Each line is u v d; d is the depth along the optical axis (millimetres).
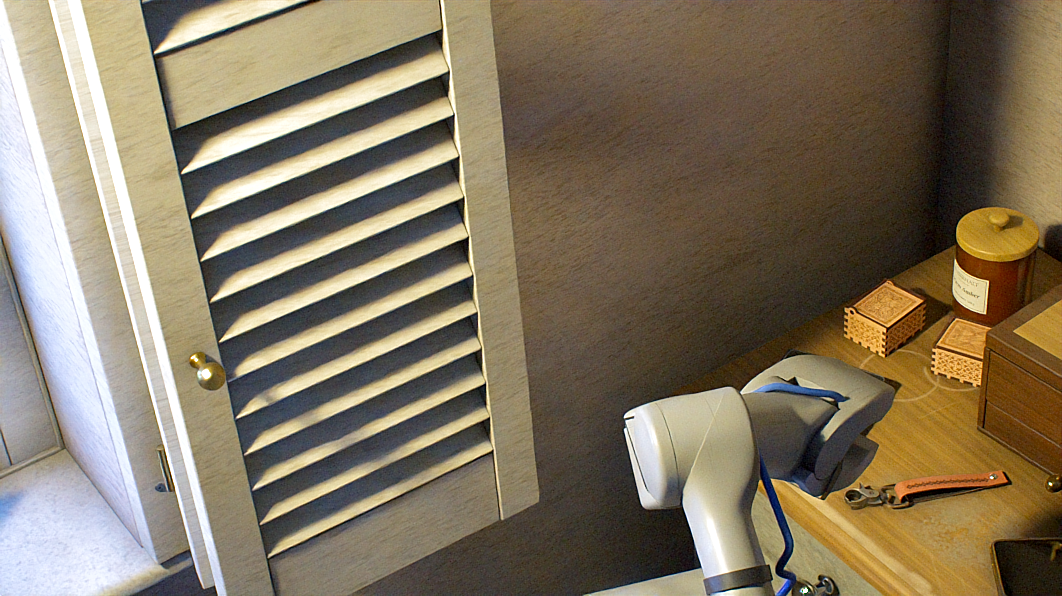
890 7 2018
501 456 1715
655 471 1249
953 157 2177
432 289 1569
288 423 1562
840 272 2192
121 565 1767
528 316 1930
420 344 1609
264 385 1532
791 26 1945
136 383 1641
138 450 1678
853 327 1978
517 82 1769
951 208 2218
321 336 1530
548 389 2002
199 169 1404
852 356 1971
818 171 2081
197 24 1329
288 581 1649
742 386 1947
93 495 1845
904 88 2097
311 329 1526
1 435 1856
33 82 1444
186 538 1762
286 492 1604
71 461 1885
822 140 2060
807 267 2152
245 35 1351
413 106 1474
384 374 1596
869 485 1822
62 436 1891
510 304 1625
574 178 1872
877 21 2017
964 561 1736
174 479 1641
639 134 1895
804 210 2100
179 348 1456
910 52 2073
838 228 2150
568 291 1946
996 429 1846
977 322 1938
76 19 1288
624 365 2053
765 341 2174
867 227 2180
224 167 1412
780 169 2043
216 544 1579
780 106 1994
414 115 1474
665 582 1577
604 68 1824
